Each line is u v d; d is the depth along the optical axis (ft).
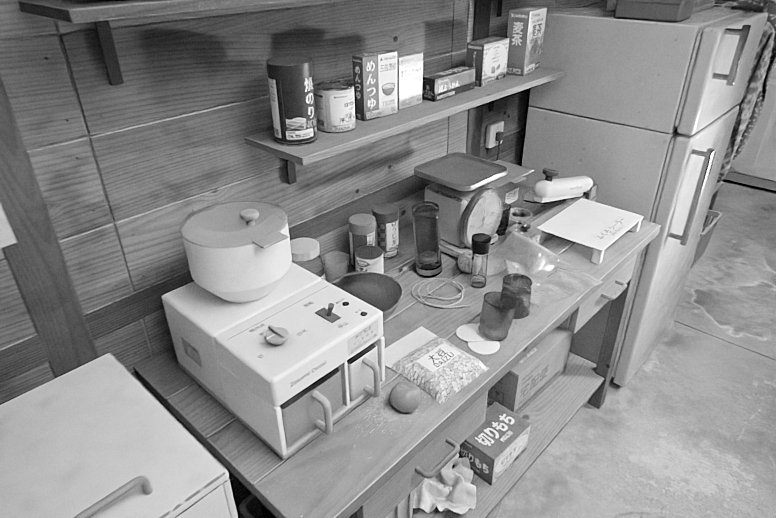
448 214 5.303
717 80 5.620
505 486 5.624
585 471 6.399
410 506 5.125
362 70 4.250
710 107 5.774
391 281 4.647
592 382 6.916
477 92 5.245
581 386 6.856
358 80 4.325
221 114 3.975
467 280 5.081
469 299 4.816
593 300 5.277
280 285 3.824
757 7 6.158
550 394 6.742
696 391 7.499
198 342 3.565
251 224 3.396
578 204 6.076
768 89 12.384
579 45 6.075
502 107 6.698
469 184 5.079
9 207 3.178
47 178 3.287
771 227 11.637
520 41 5.676
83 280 3.648
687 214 6.657
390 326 4.494
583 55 6.087
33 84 3.074
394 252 5.414
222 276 3.373
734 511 5.940
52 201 3.350
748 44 6.048
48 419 3.053
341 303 3.633
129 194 3.678
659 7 5.476
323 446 3.440
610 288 5.559
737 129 7.915
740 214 12.186
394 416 3.650
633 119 5.978
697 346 8.314
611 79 5.978
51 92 3.151
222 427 3.589
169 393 3.855
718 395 7.430
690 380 7.684
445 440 3.855
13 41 2.942
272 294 3.728
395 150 5.513
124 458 2.819
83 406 3.135
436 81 4.878
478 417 4.155
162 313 4.176
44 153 3.231
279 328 3.296
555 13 6.159
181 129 3.792
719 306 9.197
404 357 4.112
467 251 5.357
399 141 5.512
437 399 3.760
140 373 4.041
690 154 5.822
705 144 6.147
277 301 3.668
